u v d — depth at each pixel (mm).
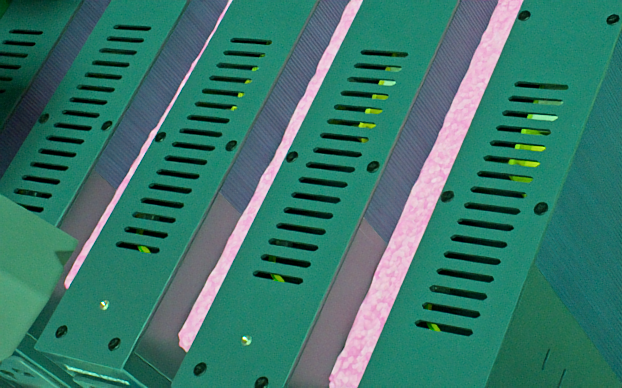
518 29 507
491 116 485
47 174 544
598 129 476
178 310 489
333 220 473
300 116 537
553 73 486
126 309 483
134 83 559
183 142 528
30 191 544
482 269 444
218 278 500
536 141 469
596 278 479
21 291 118
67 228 528
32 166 567
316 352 451
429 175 497
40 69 597
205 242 500
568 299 461
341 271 462
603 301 484
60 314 495
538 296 443
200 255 498
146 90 561
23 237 125
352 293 467
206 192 505
